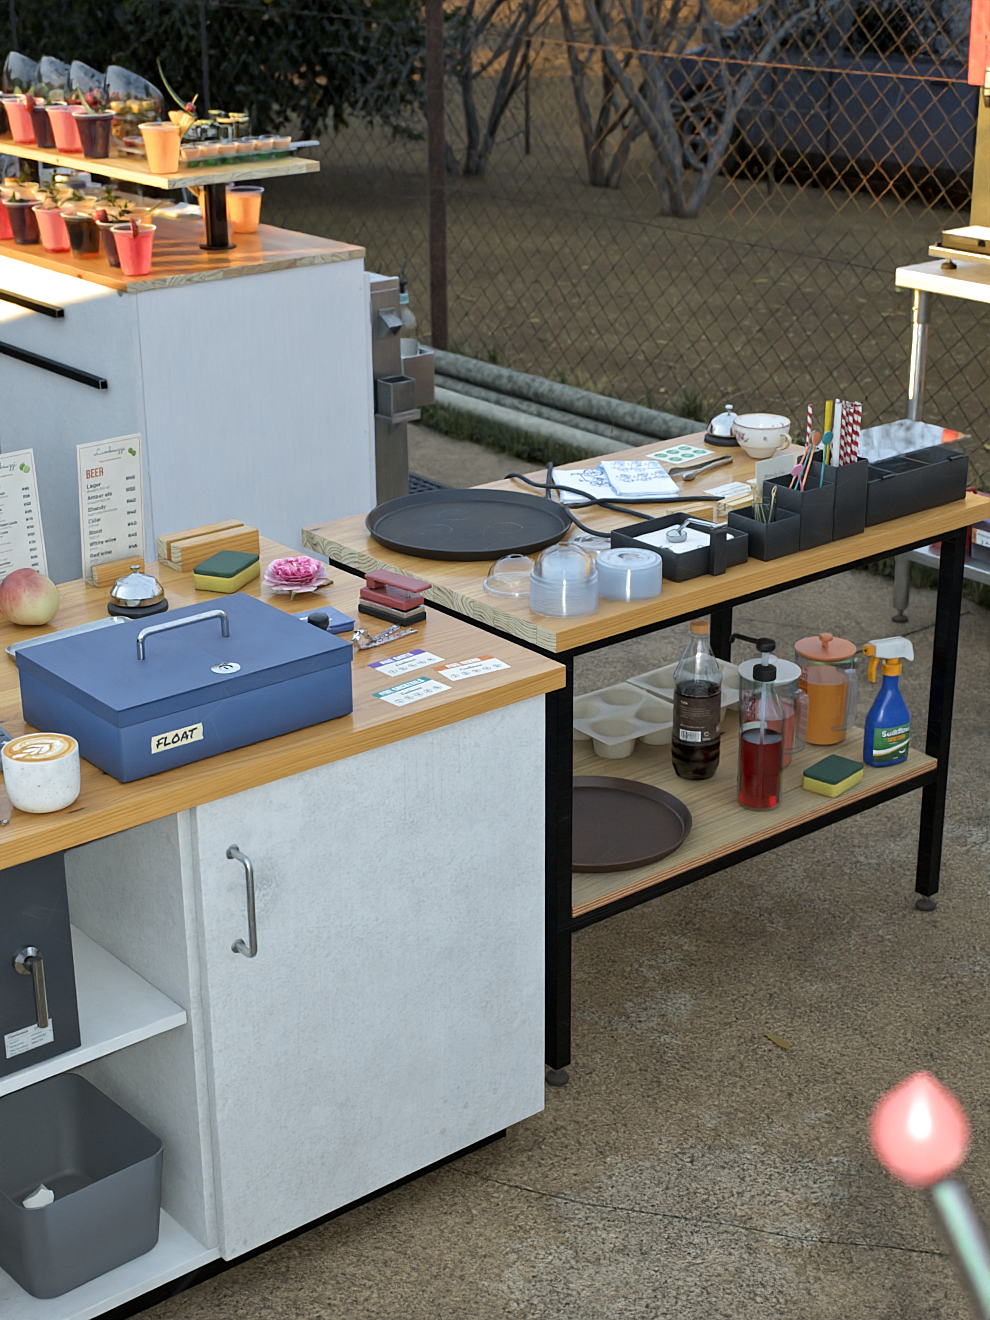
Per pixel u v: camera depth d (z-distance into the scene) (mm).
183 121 4319
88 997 2584
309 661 2527
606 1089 3173
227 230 4653
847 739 3658
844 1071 3215
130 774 2405
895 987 3449
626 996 3428
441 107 7084
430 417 6767
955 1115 628
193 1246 2684
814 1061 3242
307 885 2581
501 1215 2883
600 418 6512
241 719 2485
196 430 4507
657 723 3618
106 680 2455
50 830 2302
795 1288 2733
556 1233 2845
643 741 3650
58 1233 2549
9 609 2867
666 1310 2694
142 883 2567
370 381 4775
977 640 4943
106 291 4378
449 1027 2816
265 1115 2645
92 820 2334
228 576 3008
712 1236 2837
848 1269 2769
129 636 2591
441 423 6711
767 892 3764
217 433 4544
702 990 3445
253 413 4589
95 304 4429
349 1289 2738
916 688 4666
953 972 3494
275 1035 2617
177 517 4539
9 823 2314
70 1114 2808
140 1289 2618
